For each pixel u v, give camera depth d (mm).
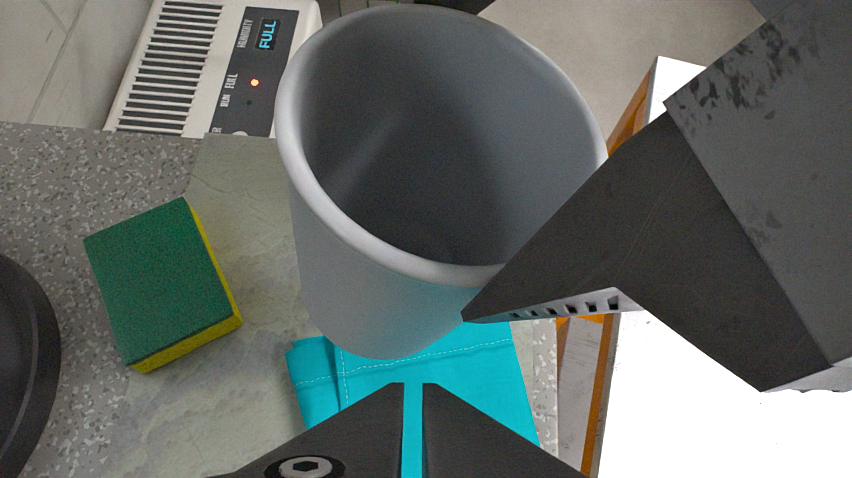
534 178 160
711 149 67
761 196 62
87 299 310
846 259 55
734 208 64
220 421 284
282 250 324
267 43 817
